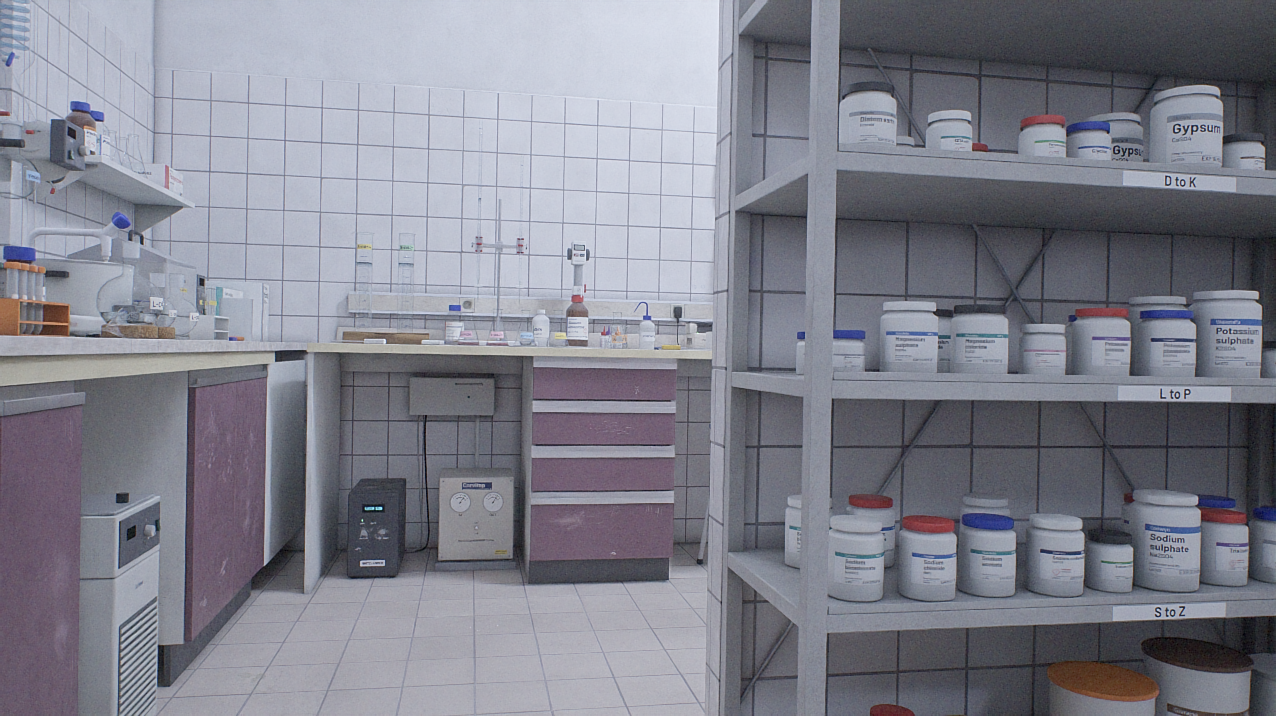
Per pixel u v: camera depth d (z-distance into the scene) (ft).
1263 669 5.461
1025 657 6.152
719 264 5.922
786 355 5.820
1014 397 4.504
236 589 9.291
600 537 11.353
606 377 11.345
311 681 7.963
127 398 7.687
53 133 6.848
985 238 6.064
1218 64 6.004
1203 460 6.386
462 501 12.059
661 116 13.843
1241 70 6.118
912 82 5.961
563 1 13.580
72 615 5.429
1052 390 4.541
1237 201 4.948
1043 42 5.652
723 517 5.757
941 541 4.585
